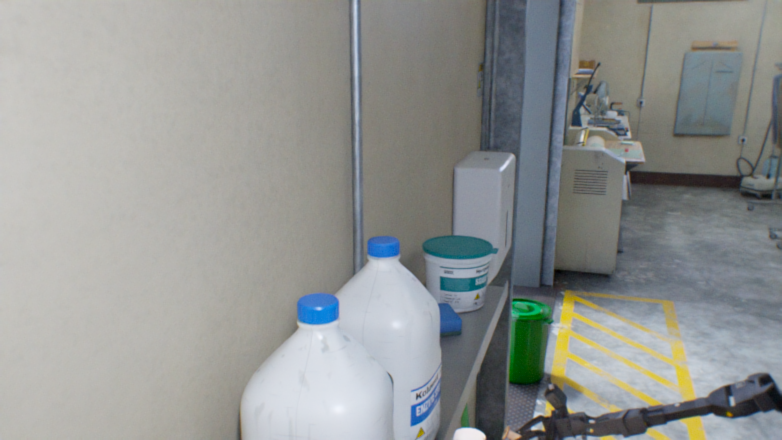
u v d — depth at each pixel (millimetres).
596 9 8775
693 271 5879
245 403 722
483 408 2697
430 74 1554
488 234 1900
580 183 5500
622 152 5434
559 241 5665
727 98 8625
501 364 2629
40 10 490
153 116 613
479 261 1454
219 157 722
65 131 518
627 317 4921
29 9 482
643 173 9141
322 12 948
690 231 7039
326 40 969
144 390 635
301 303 731
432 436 1004
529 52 5020
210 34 690
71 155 525
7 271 480
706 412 1569
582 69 8160
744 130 8702
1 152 468
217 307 743
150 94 607
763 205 8094
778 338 4639
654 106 8901
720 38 8527
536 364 3940
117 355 594
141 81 595
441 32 1621
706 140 8857
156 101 616
